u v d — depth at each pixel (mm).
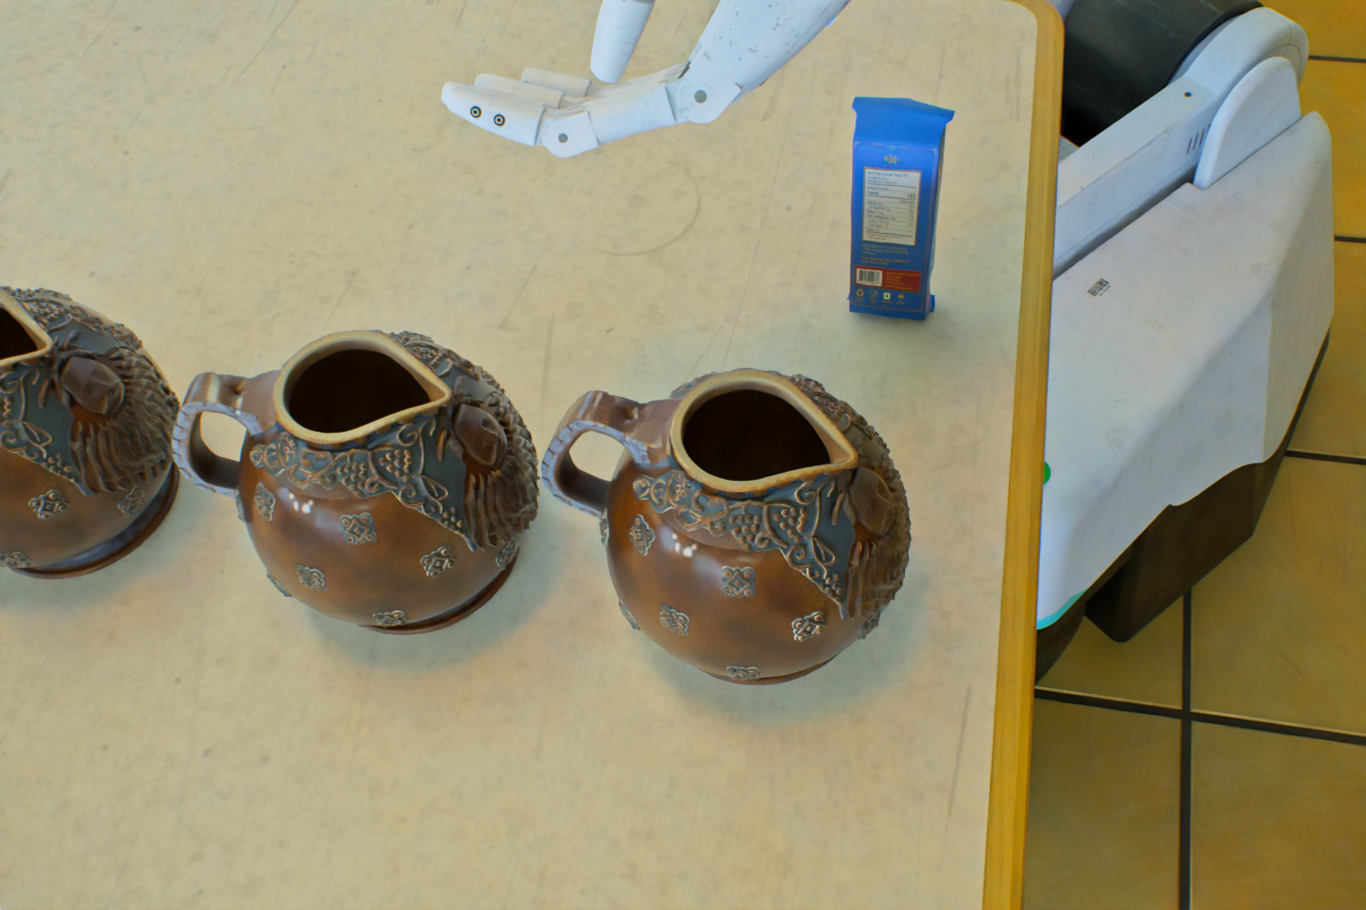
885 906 480
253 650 556
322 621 561
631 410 482
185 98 749
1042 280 632
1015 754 508
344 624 559
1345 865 1209
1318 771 1258
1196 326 1074
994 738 512
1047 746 1291
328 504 482
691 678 534
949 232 652
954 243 648
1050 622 1093
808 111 706
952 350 613
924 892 482
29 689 554
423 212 687
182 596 573
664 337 630
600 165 695
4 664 561
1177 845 1230
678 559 465
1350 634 1330
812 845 494
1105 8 1178
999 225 652
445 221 682
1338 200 1639
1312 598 1354
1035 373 603
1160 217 1140
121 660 558
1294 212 1138
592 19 760
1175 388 1051
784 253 653
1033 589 546
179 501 600
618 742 522
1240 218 1132
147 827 517
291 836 511
